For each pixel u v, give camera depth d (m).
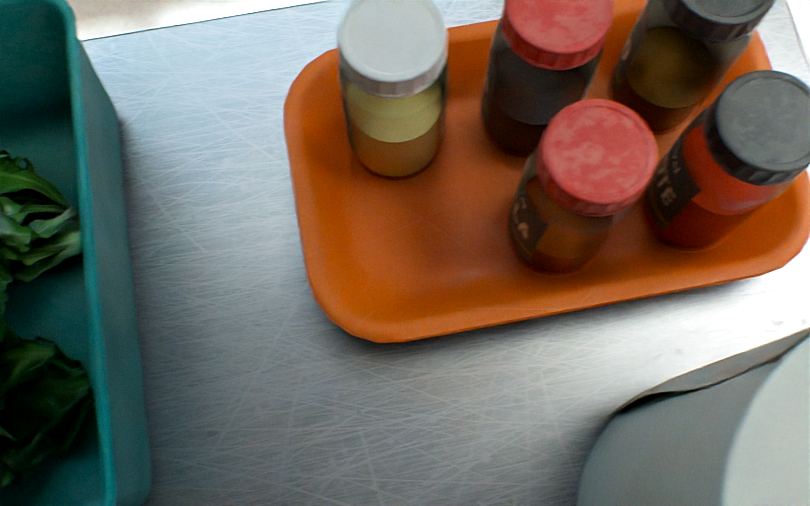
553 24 0.356
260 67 0.482
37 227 0.433
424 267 0.445
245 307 0.443
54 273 0.446
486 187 0.458
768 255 0.419
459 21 0.490
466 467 0.419
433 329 0.409
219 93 0.478
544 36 0.354
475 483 0.417
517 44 0.361
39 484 0.416
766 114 0.344
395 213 0.454
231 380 0.432
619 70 0.441
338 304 0.413
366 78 0.350
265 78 0.480
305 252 0.420
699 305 0.442
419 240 0.450
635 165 0.338
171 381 0.432
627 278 0.419
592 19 0.356
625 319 0.440
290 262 0.450
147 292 0.445
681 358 0.434
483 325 0.410
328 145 0.457
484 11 0.492
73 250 0.438
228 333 0.439
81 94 0.374
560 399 0.429
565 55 0.355
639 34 0.403
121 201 0.439
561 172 0.337
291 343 0.437
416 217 0.453
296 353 0.436
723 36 0.365
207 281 0.447
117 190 0.434
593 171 0.337
